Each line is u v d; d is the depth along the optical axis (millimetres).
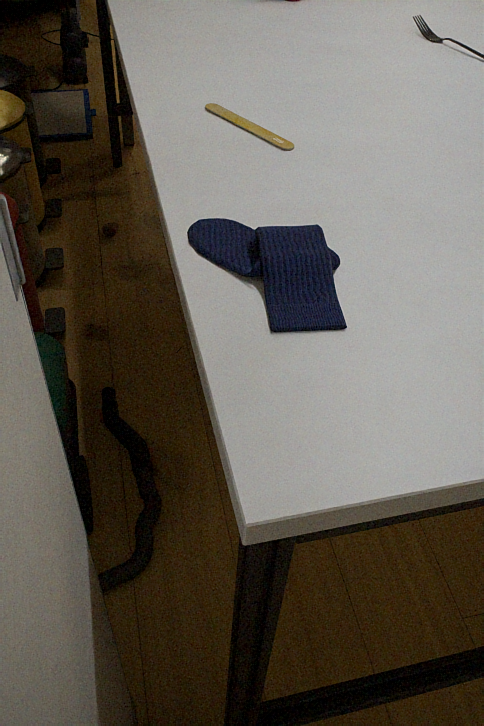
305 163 723
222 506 1290
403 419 466
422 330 535
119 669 767
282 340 518
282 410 466
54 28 3122
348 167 722
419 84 900
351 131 785
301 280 558
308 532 425
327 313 536
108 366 1544
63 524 425
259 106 822
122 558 1200
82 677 420
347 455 441
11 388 300
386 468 435
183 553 1213
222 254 586
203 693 1041
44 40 3004
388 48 995
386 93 872
